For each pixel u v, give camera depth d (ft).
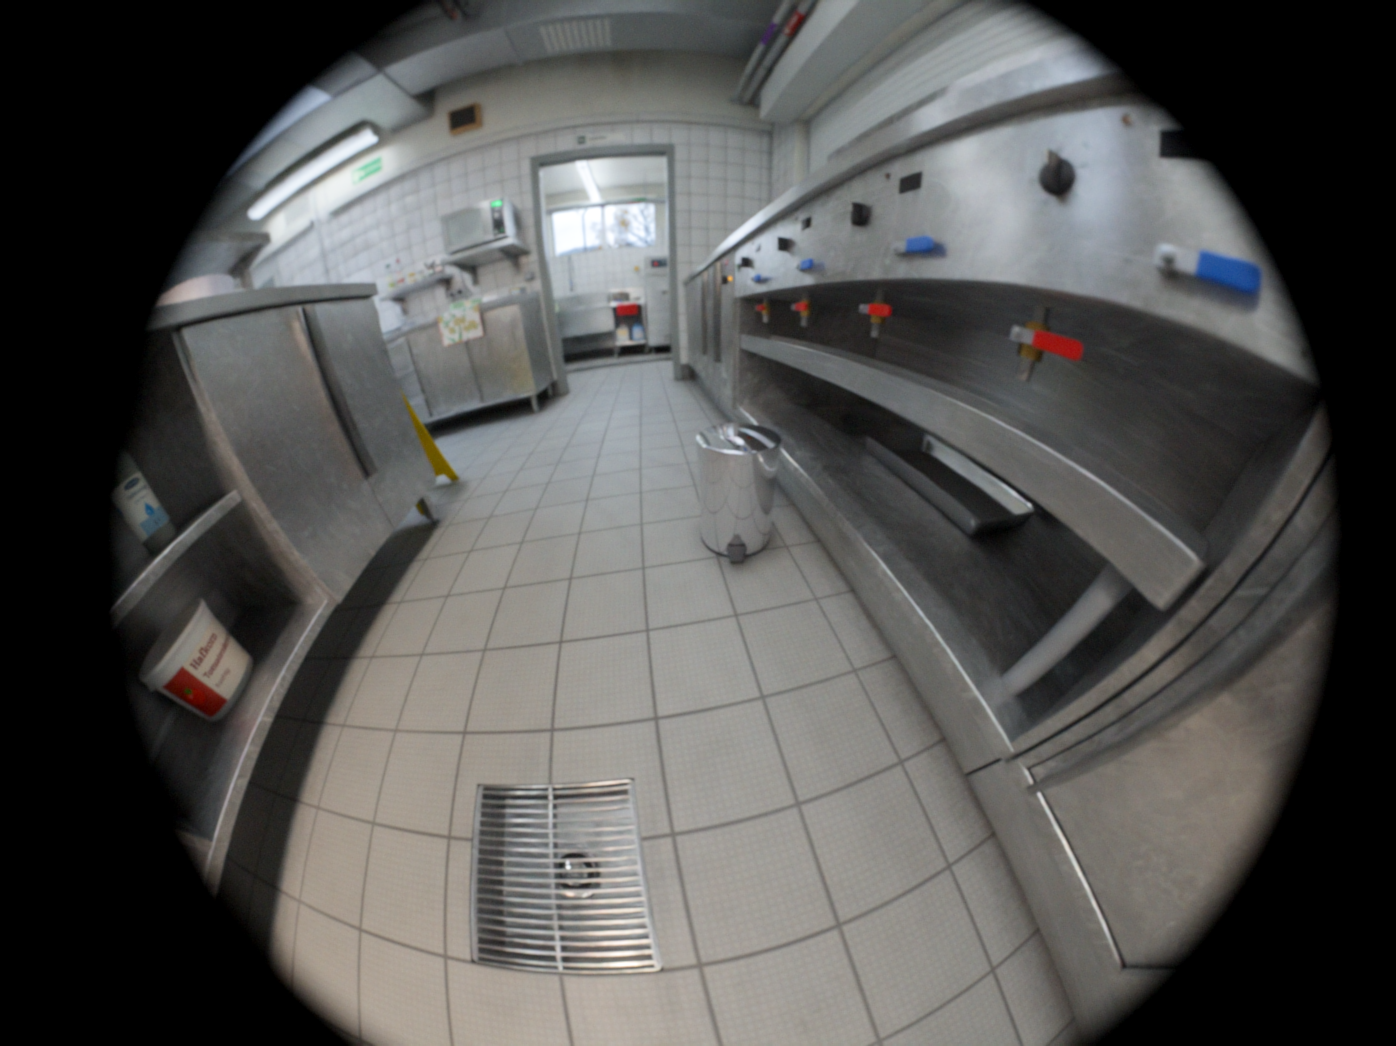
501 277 5.683
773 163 5.056
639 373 10.354
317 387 1.220
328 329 1.180
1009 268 0.608
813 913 0.878
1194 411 0.714
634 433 5.223
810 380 4.451
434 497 3.761
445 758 1.297
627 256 13.423
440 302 5.440
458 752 1.347
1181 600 0.397
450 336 4.852
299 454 1.144
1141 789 0.348
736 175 5.305
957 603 1.574
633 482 3.826
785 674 1.911
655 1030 0.440
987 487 2.571
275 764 0.749
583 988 0.554
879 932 0.758
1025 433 1.115
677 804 1.312
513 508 3.423
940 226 0.772
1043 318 0.716
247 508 0.776
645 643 2.084
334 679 1.459
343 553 1.609
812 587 2.492
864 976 0.603
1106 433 1.504
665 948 0.759
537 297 6.155
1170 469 1.017
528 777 1.328
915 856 1.014
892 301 2.014
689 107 3.774
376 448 2.015
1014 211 0.480
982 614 1.498
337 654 1.637
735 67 3.002
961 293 1.028
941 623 1.474
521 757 1.408
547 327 6.973
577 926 0.918
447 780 1.201
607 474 4.017
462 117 2.263
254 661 0.845
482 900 0.792
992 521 1.870
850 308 3.696
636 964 0.686
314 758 0.951
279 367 0.823
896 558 1.881
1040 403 2.073
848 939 0.758
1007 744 0.939
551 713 1.645
